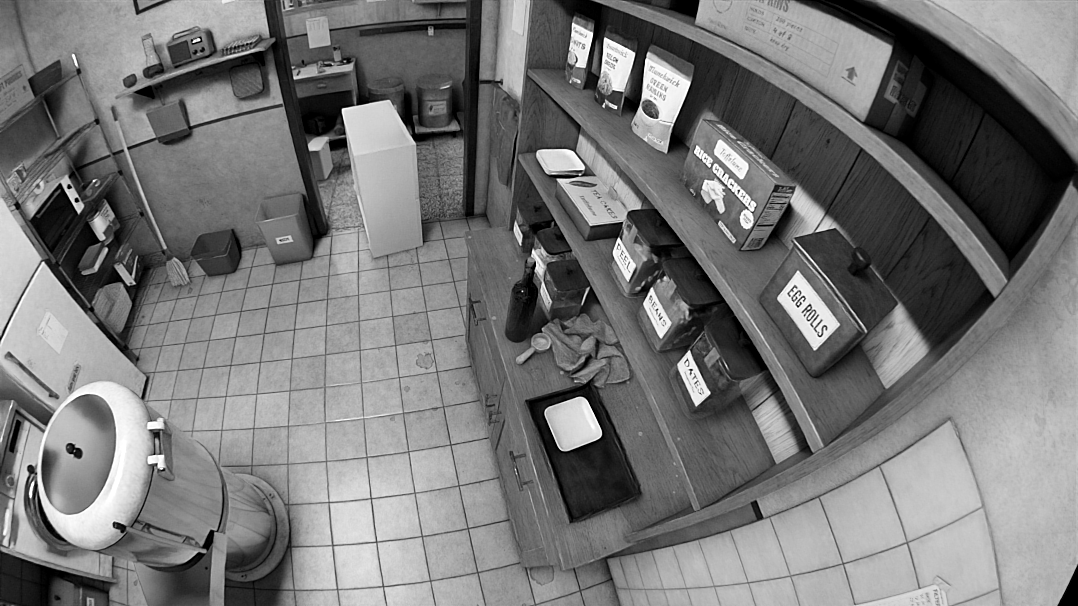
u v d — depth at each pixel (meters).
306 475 1.521
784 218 0.490
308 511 1.407
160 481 0.668
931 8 0.074
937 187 0.145
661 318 0.659
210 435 1.589
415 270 2.413
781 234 0.502
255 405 1.735
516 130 1.633
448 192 3.002
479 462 1.614
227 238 2.359
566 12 0.874
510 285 1.268
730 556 0.608
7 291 0.747
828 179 0.386
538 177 1.105
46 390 0.879
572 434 0.911
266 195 2.284
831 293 0.292
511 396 1.017
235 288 2.270
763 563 0.501
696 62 0.607
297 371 1.891
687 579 0.754
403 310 2.195
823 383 0.321
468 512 1.455
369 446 1.644
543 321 1.170
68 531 0.429
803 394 0.315
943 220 0.132
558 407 0.956
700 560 0.715
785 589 0.419
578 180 1.002
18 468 0.649
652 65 0.617
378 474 1.556
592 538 0.736
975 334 0.101
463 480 1.554
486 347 1.386
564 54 0.971
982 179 0.130
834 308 0.290
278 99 1.852
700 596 0.684
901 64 0.152
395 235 2.417
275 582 1.162
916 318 0.255
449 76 3.383
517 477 0.944
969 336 0.108
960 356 0.116
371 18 2.957
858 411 0.288
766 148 0.499
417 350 2.015
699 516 0.477
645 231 0.700
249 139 1.972
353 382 1.869
